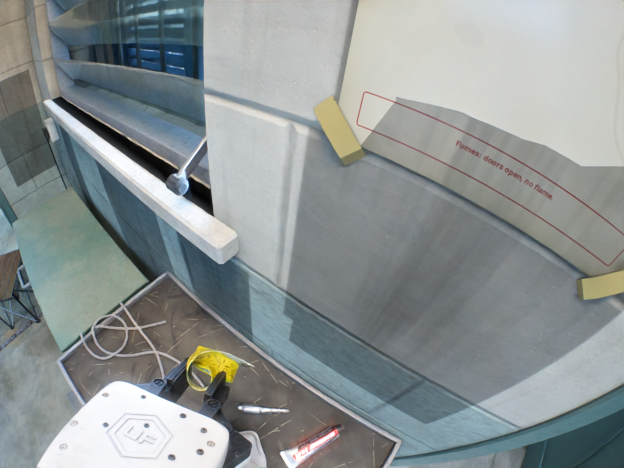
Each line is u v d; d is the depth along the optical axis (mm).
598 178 87
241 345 501
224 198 289
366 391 349
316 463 359
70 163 863
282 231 261
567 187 101
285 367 479
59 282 596
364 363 308
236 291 406
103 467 89
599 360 121
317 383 435
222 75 198
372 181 177
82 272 637
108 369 409
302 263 269
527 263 136
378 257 209
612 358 113
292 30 146
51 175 1011
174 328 501
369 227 198
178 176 299
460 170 137
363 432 403
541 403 174
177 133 420
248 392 437
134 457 105
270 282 328
